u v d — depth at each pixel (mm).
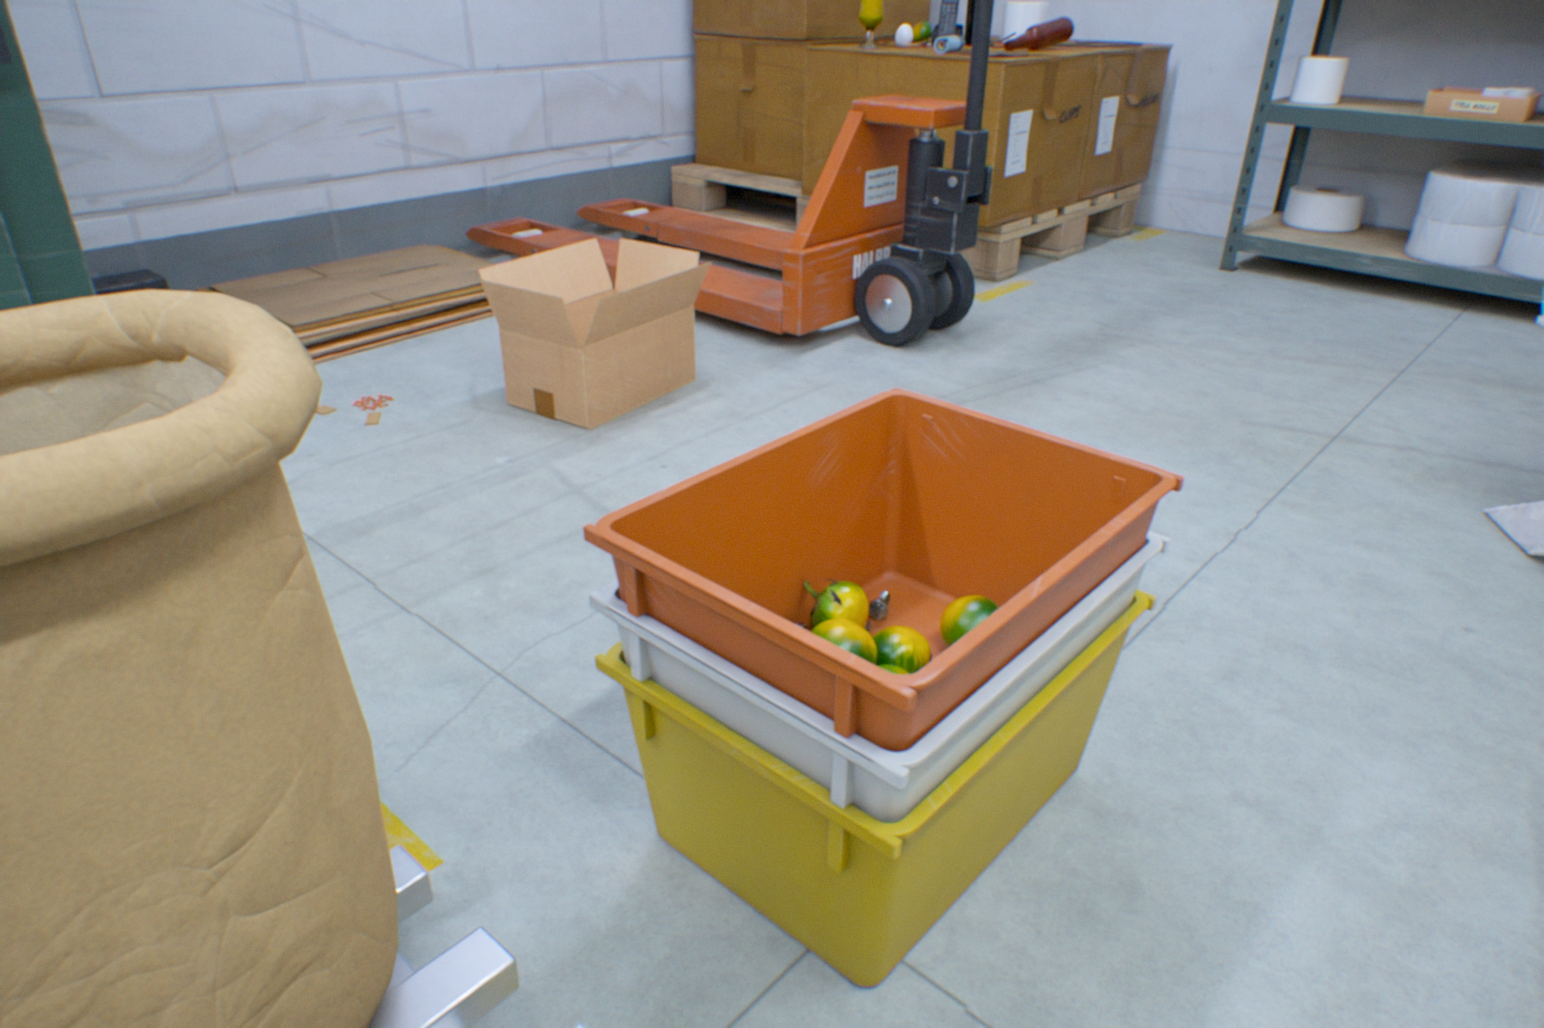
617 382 1741
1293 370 2013
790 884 774
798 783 690
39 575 360
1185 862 888
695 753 786
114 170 2130
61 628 370
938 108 1894
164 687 409
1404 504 1501
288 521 465
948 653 621
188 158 2226
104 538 376
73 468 342
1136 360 2055
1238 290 2527
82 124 2062
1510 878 875
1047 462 918
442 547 1363
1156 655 1161
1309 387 1930
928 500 1019
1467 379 1978
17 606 356
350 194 2522
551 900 846
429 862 880
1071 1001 766
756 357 2046
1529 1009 762
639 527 791
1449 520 1458
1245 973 789
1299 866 885
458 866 877
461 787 962
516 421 1746
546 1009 756
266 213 2387
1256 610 1245
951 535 1011
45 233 1564
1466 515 1472
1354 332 2236
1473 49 2493
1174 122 3025
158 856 421
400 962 676
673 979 780
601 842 903
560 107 2889
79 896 400
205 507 411
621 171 3124
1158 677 1124
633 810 939
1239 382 1950
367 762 540
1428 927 829
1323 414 1810
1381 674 1132
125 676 394
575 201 3035
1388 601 1266
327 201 2486
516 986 654
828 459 951
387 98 2512
